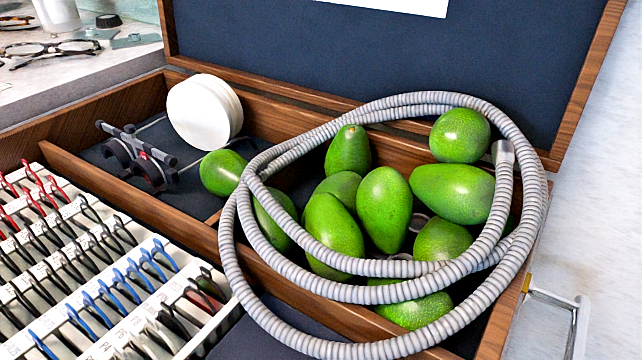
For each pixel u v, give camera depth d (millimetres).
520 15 376
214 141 556
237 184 439
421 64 449
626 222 479
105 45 682
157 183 463
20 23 810
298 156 463
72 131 560
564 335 618
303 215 417
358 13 464
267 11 534
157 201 421
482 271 389
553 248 552
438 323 278
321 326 337
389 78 477
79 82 570
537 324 637
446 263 308
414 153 461
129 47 671
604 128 441
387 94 488
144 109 647
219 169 446
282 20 527
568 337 429
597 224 501
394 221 377
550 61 378
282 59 554
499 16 386
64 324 329
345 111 510
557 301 463
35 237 384
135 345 315
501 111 390
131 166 474
